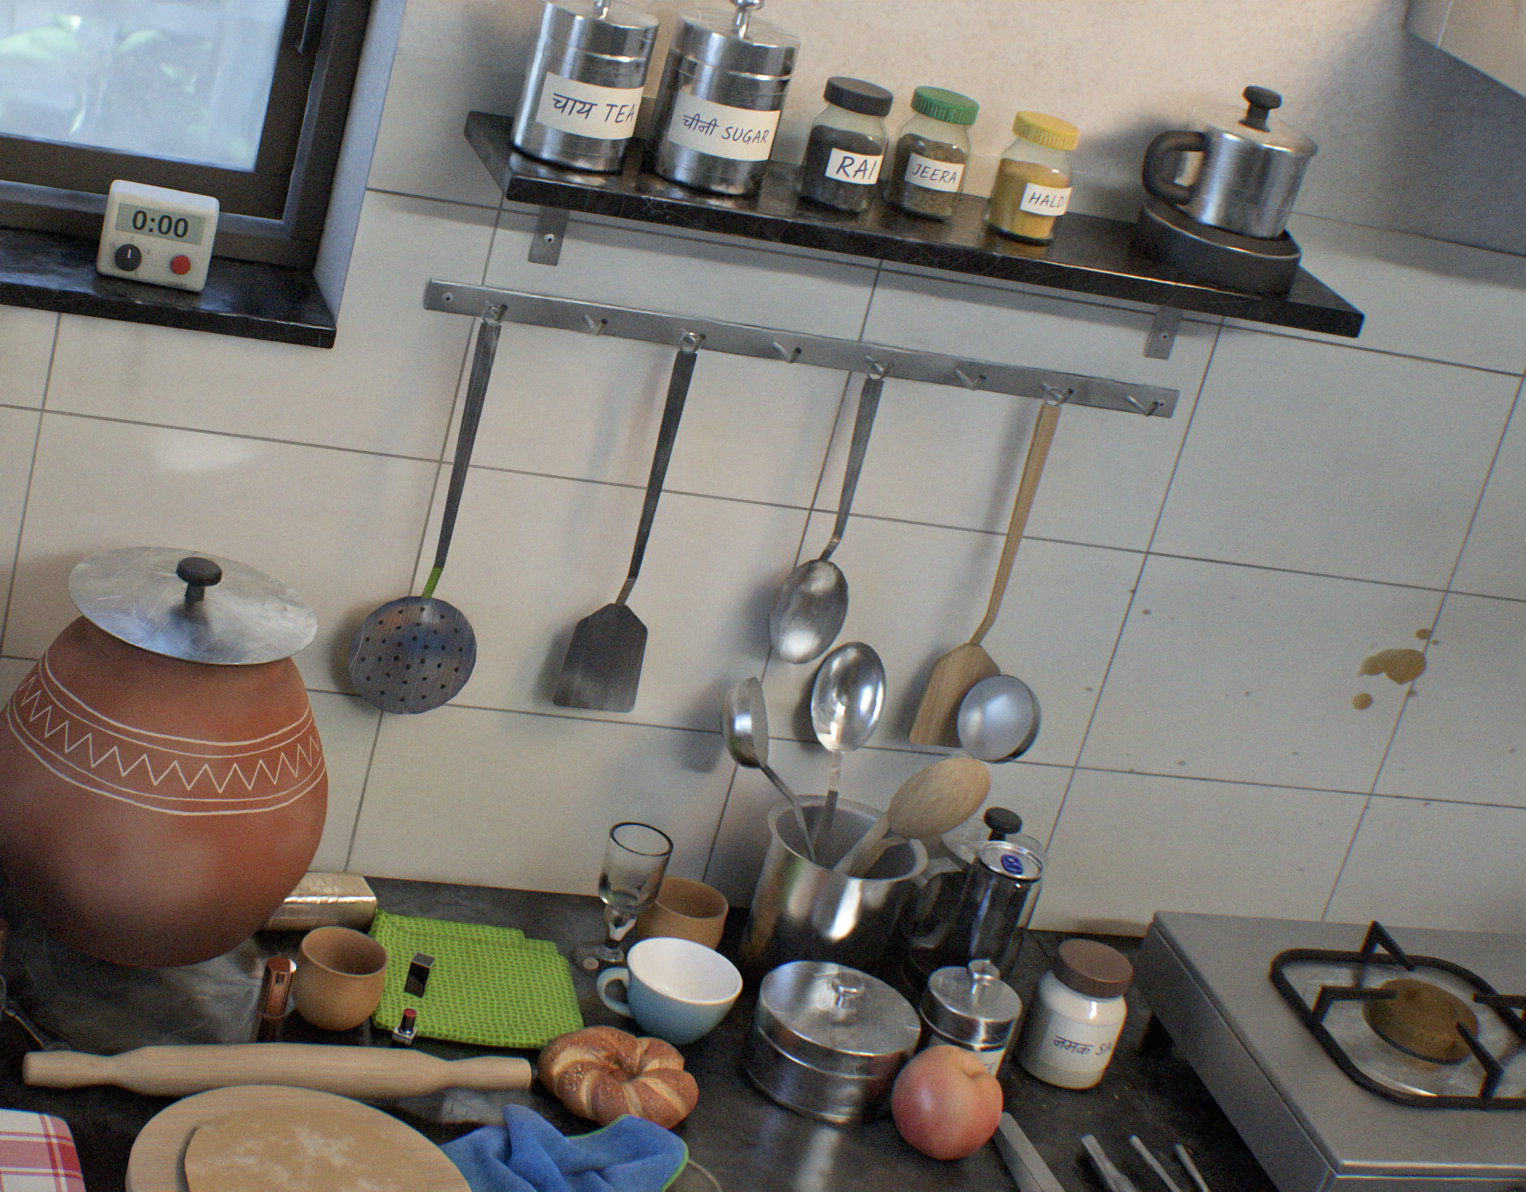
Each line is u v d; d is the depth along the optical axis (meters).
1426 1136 2.024
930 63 2.082
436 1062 1.966
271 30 2.127
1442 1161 1.995
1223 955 2.229
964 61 2.086
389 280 2.062
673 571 2.203
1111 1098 2.180
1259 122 2.042
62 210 2.105
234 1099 1.876
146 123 2.137
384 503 2.133
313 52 2.131
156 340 2.045
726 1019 2.175
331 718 2.198
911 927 2.248
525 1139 1.906
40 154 2.122
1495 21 2.018
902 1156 2.045
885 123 2.094
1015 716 2.249
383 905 2.225
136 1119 1.890
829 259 2.122
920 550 2.239
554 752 2.248
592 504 2.166
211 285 2.081
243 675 1.920
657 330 2.112
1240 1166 2.122
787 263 2.117
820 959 2.180
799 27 2.051
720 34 1.913
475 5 1.998
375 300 2.066
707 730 2.268
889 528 2.225
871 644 2.265
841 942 2.174
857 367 2.156
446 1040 2.065
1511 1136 2.048
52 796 1.905
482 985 2.127
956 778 2.053
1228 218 2.043
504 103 2.024
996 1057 2.127
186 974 2.071
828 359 2.149
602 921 2.276
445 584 2.170
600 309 2.096
